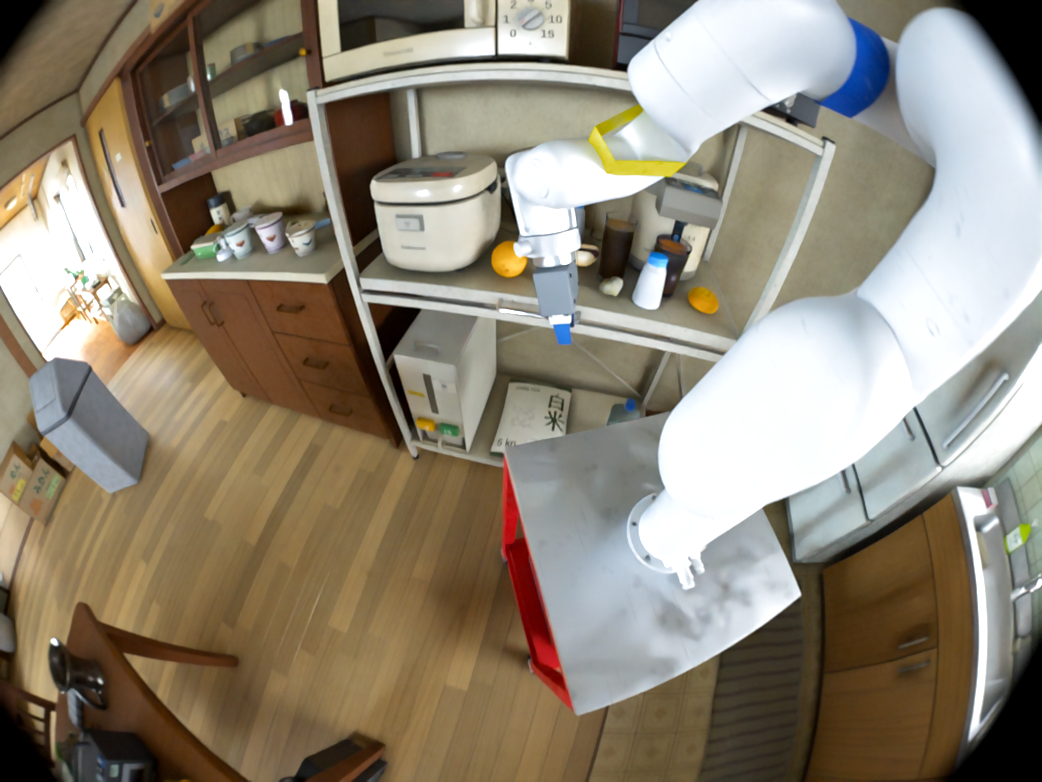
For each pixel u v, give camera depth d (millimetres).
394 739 652
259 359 1157
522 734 689
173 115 617
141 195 1068
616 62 345
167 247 1369
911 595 370
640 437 554
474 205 623
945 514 349
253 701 637
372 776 468
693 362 1212
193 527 1055
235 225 830
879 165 436
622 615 366
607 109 683
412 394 1045
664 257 586
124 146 797
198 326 1125
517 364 1472
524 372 1498
